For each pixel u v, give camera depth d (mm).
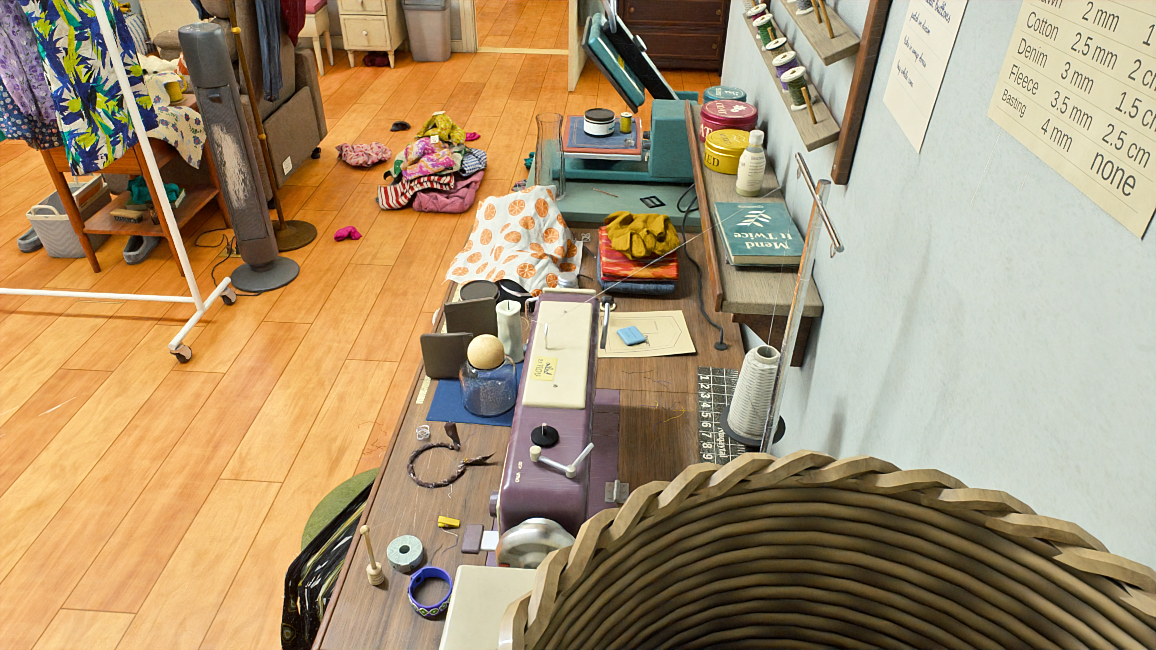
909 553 304
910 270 712
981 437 563
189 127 2991
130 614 1817
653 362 1418
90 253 3032
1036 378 495
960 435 596
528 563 808
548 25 6414
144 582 1890
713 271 1039
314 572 1341
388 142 4257
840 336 917
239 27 3123
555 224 1702
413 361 2631
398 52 5711
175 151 2951
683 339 1471
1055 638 279
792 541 314
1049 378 480
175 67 3548
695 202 1884
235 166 2747
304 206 3596
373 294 2977
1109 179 429
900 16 768
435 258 3210
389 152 4049
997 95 561
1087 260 447
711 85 5145
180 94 3020
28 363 2600
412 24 5363
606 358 1427
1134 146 410
